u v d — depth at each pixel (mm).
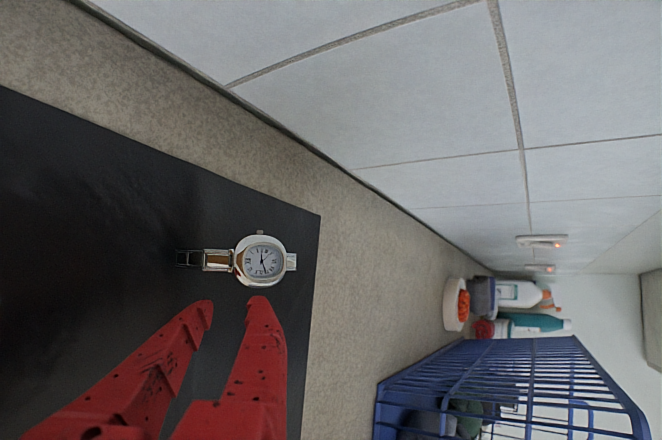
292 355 242
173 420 155
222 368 188
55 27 121
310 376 260
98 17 149
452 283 608
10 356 105
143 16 138
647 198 300
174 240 168
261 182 225
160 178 163
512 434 1172
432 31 138
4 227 106
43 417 112
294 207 252
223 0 129
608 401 250
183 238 172
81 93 131
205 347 179
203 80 205
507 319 1086
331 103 207
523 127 206
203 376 176
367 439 338
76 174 129
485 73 160
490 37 135
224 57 168
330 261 291
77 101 129
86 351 128
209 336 182
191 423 65
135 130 152
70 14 126
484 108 192
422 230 506
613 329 1072
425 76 170
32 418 109
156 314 156
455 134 229
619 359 1041
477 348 598
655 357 904
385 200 396
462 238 610
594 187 290
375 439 342
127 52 148
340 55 161
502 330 996
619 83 148
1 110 106
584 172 261
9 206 108
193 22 142
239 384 88
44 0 118
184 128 176
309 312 262
